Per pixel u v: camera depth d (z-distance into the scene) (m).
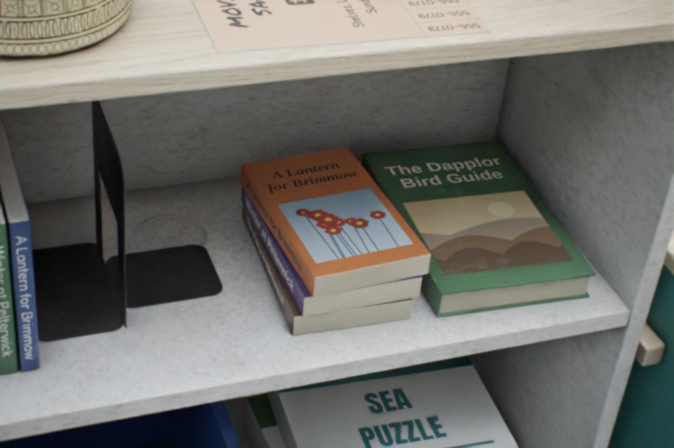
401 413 1.295
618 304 1.138
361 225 1.091
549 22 0.914
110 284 1.099
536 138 1.255
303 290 1.047
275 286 1.101
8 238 0.933
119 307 1.068
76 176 1.190
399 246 1.071
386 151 1.262
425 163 1.250
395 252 1.063
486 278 1.107
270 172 1.146
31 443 1.284
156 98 1.169
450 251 1.135
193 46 0.840
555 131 1.217
